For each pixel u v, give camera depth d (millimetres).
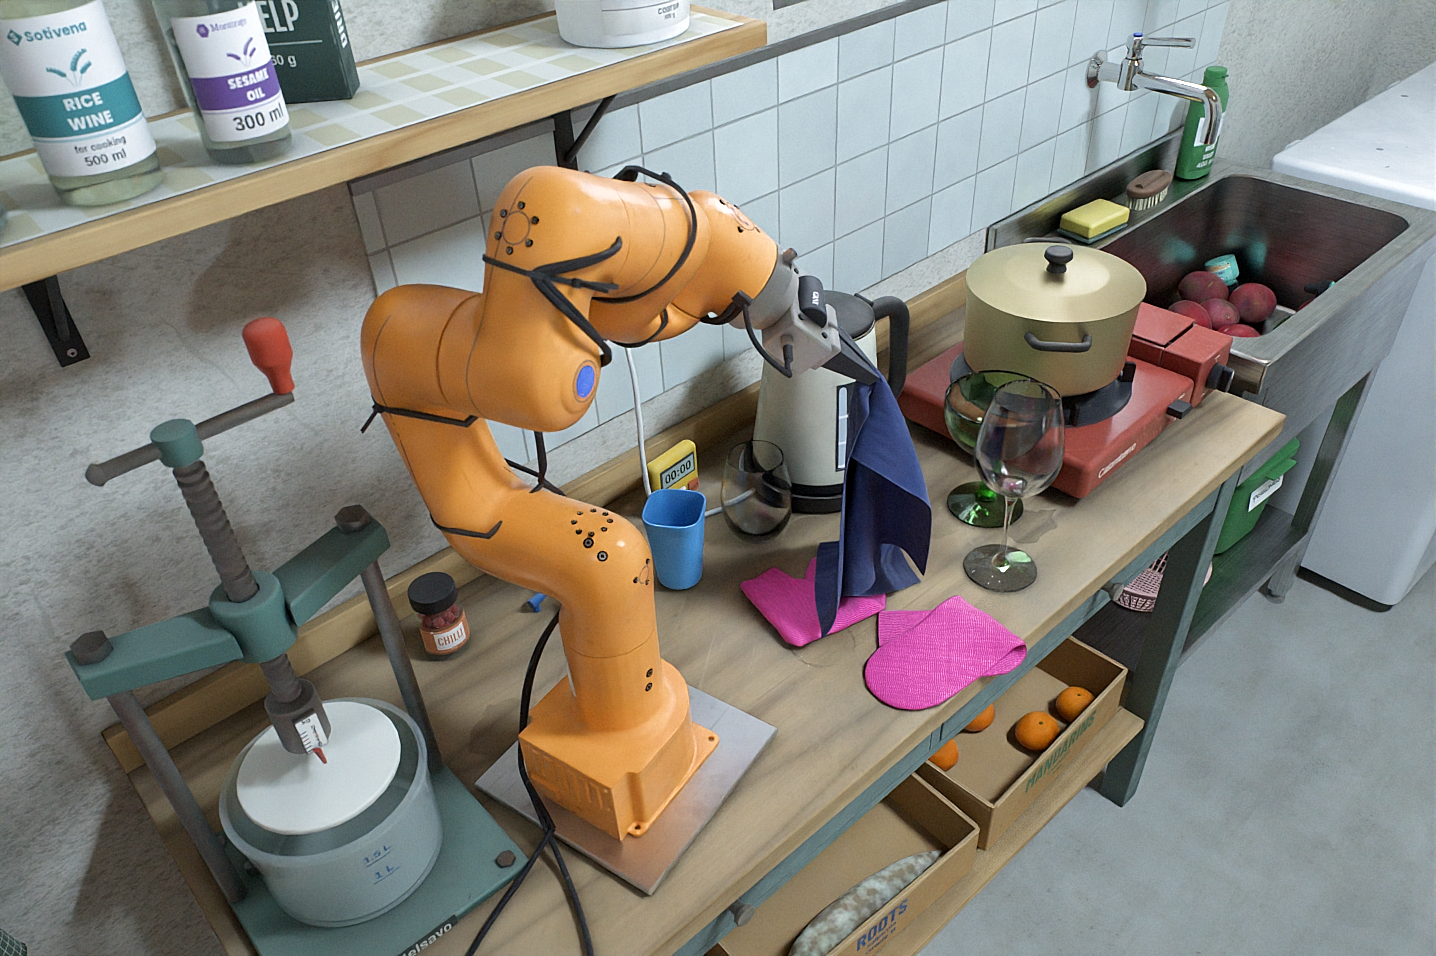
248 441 972
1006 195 1615
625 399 1263
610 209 663
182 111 802
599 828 927
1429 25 2295
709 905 880
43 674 940
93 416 871
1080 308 1199
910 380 1364
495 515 835
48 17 592
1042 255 1292
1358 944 1632
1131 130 1781
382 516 1110
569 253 639
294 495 1029
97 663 707
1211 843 1783
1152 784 1881
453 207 999
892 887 1439
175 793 800
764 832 928
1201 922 1675
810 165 1298
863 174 1372
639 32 858
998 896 1730
